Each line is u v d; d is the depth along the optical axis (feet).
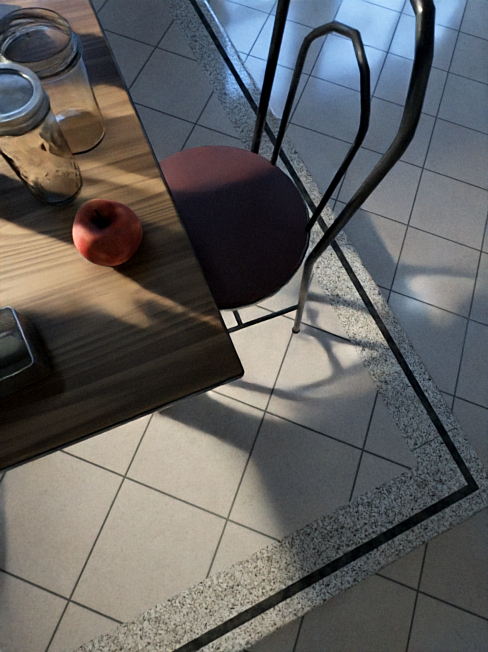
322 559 3.334
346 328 4.036
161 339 1.387
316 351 3.937
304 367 3.876
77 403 1.299
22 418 1.275
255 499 3.459
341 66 5.907
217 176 2.737
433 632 3.594
